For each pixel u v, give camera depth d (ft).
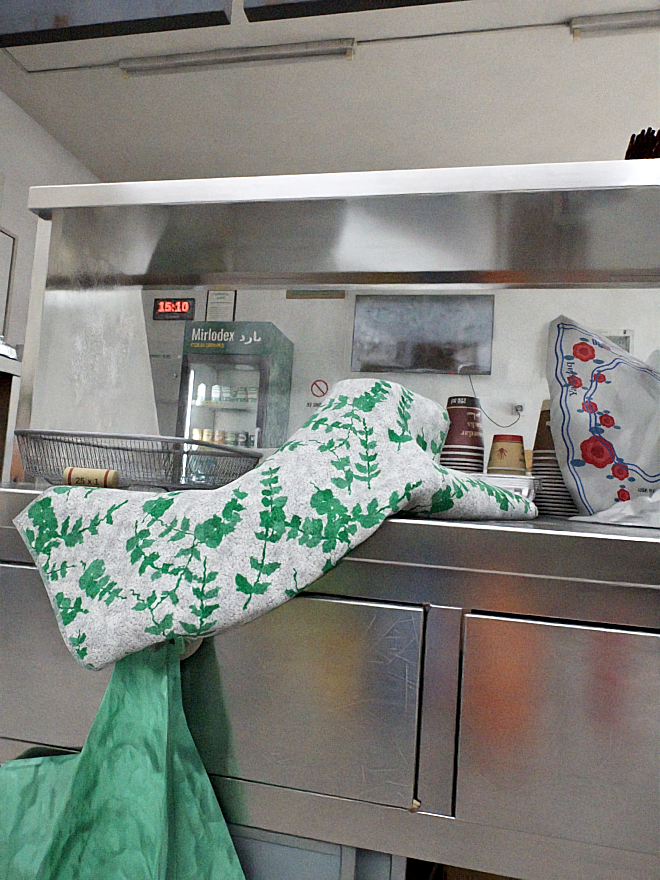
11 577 1.788
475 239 2.883
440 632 1.542
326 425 1.793
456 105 10.859
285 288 3.657
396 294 14.382
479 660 1.491
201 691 1.637
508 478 2.607
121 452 3.770
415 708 1.519
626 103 10.495
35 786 1.657
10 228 11.733
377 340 14.092
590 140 11.617
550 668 1.457
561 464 3.060
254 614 1.491
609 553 1.441
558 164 2.391
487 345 13.560
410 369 13.872
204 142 12.591
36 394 2.887
